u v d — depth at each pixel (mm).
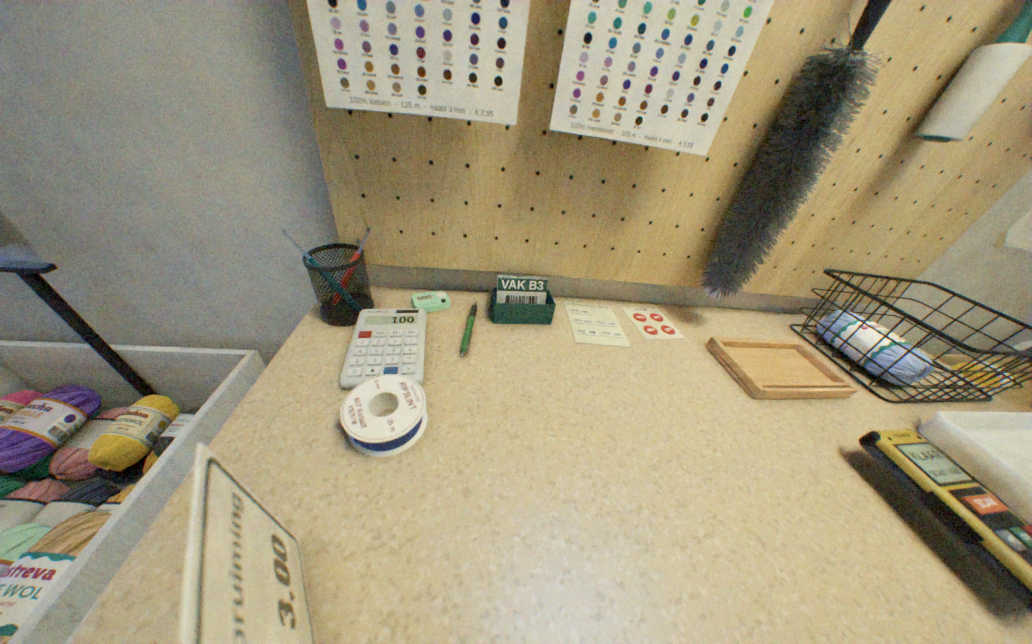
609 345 455
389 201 404
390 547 221
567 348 439
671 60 279
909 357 416
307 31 282
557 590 210
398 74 275
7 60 283
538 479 278
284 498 237
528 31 297
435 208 415
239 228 436
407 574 208
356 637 178
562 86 291
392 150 363
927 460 272
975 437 373
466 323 460
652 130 321
